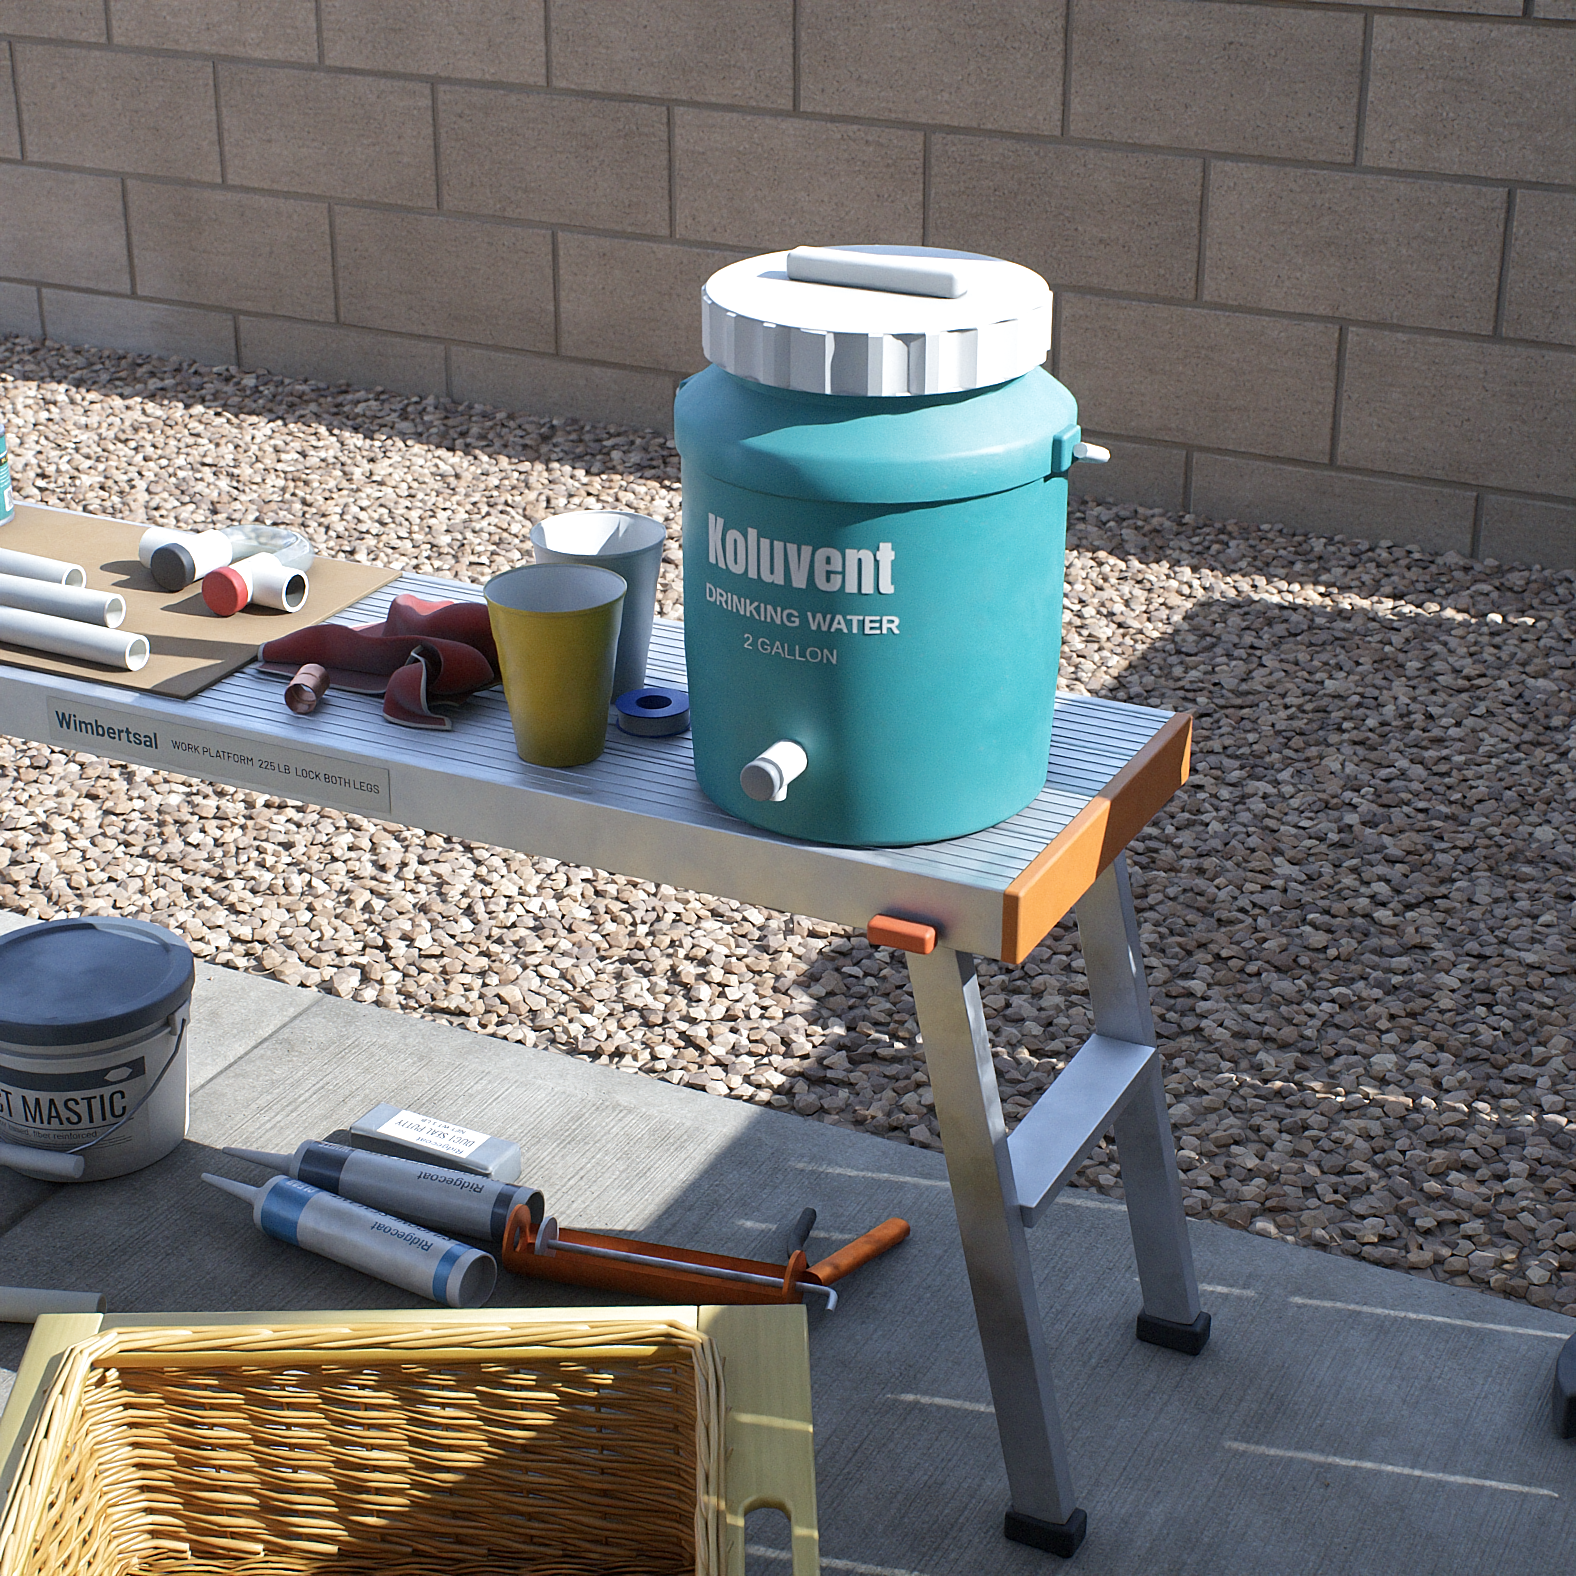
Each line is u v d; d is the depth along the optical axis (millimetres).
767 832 1860
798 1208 2384
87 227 4713
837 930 2840
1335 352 3822
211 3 4439
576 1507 1956
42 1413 1810
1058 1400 2144
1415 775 3181
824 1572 1968
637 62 4137
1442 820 3080
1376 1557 1980
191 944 2812
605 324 4327
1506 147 3621
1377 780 3164
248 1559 1968
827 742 1803
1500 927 2853
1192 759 3225
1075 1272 2298
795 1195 2402
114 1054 2370
